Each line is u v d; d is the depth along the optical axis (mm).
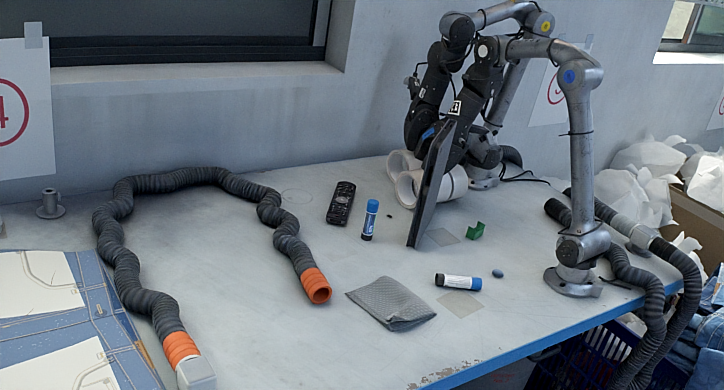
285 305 1125
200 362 889
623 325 1782
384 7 1577
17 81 1172
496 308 1231
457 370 1056
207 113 1441
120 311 1031
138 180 1348
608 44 2199
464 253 1392
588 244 1265
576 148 1256
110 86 1285
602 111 2391
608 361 1839
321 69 1604
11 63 1149
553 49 1264
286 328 1072
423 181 1294
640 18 2234
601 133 2465
